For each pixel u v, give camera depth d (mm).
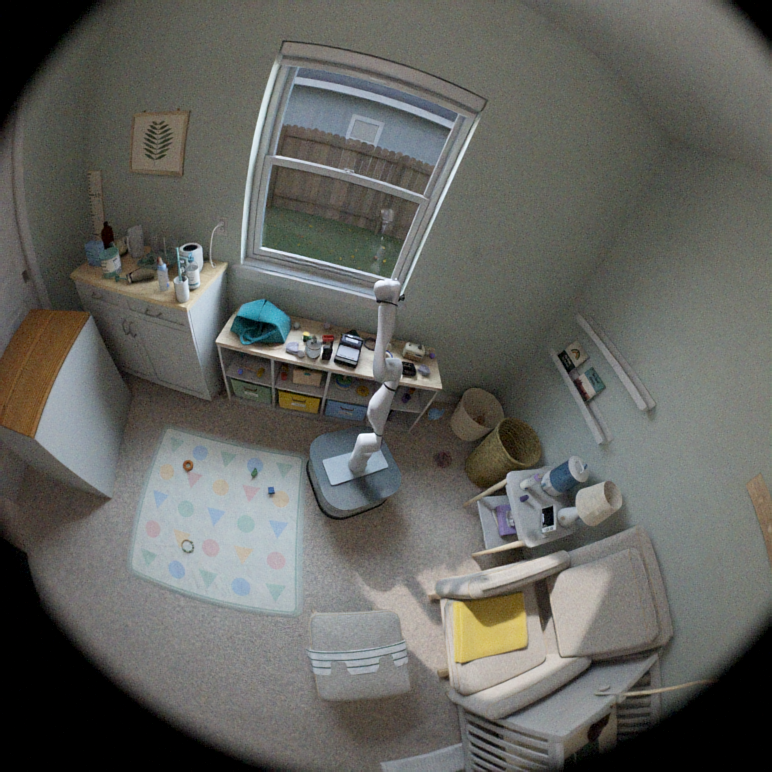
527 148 1062
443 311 1702
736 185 545
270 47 624
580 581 776
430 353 1822
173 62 490
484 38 690
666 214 1029
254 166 1055
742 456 465
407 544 1331
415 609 1009
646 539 703
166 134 742
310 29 604
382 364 982
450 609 799
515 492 1242
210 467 1199
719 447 595
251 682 352
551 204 1263
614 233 1378
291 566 997
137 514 741
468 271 1523
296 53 681
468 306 1692
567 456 1460
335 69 787
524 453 1755
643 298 1184
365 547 1240
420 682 615
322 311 1618
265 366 1560
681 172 882
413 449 1891
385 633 659
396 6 572
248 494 1200
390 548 1280
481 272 1533
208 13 367
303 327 1554
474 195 1227
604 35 472
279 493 1290
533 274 1564
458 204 1256
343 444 1423
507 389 2251
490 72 810
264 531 1084
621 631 433
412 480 1693
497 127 996
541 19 577
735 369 608
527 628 719
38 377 364
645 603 454
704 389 751
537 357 1988
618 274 1376
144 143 719
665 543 643
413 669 686
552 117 943
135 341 1047
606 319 1430
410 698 513
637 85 671
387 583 1102
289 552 1054
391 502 1520
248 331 1302
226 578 783
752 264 534
